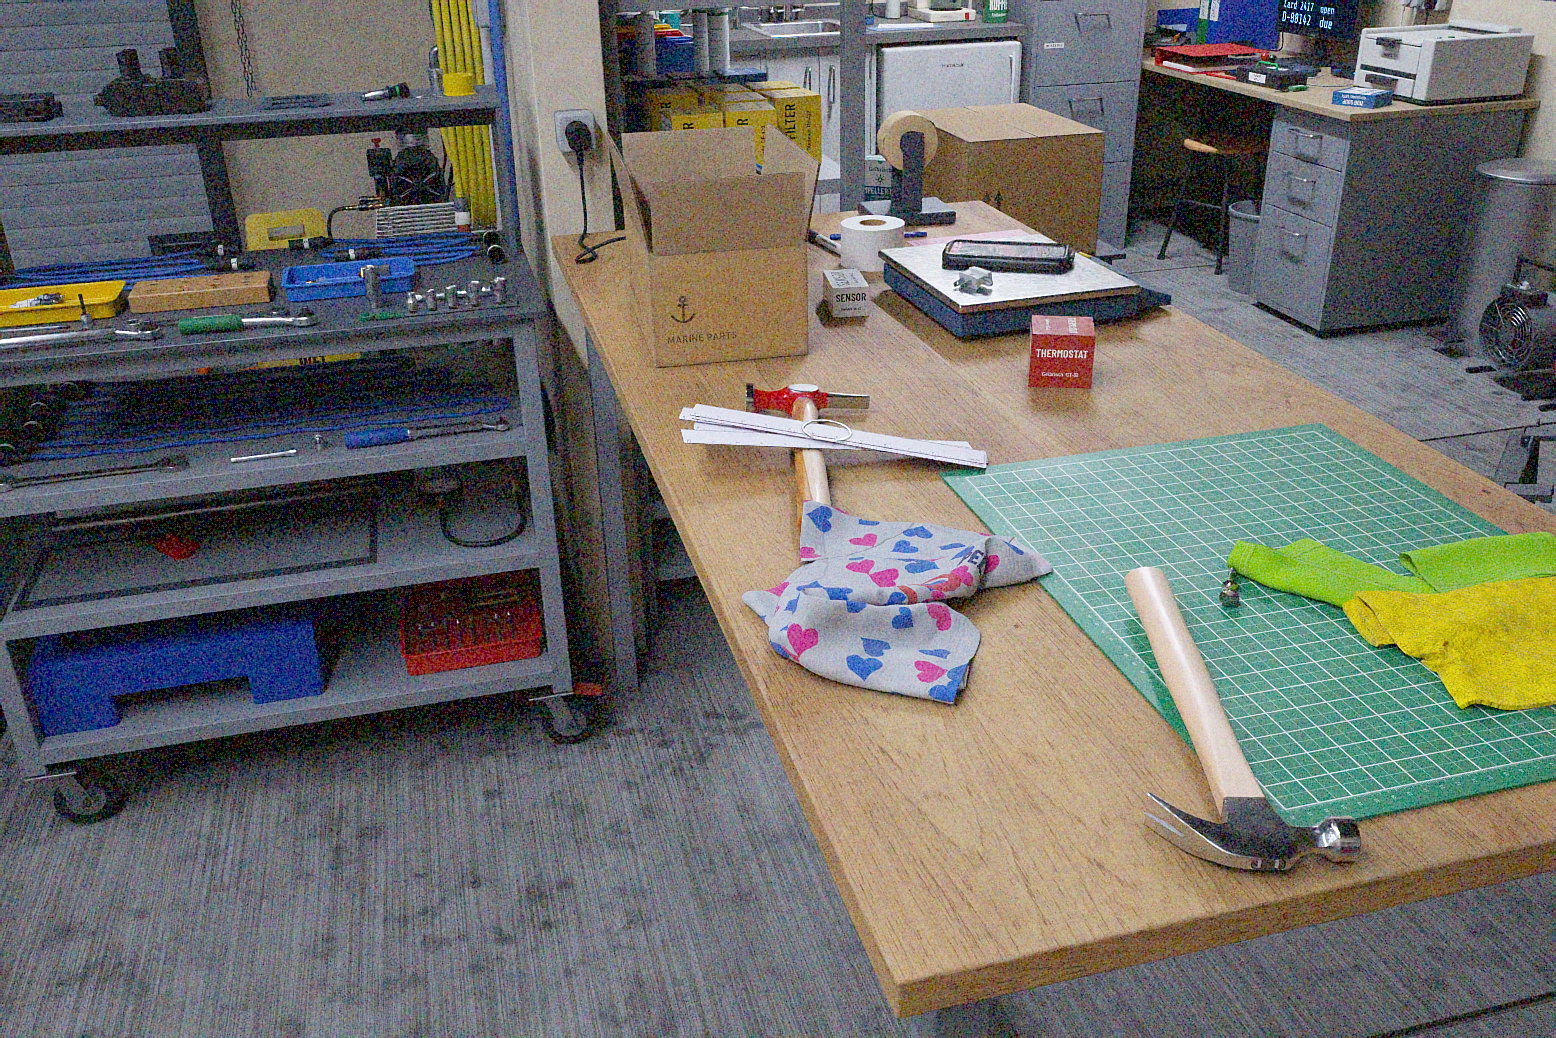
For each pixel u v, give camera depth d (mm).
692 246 1641
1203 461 1399
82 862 2235
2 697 2162
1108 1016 1895
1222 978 1954
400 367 2531
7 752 2521
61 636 2284
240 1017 1925
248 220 3765
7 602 2176
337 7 5006
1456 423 3823
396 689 2360
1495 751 940
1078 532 1258
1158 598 1076
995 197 2718
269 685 2317
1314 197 4423
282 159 5178
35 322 2082
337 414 2323
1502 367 4074
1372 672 1034
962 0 5582
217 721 2282
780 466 1417
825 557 1212
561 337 2460
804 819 2297
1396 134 4250
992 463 1413
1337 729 968
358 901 2137
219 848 2260
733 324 1696
